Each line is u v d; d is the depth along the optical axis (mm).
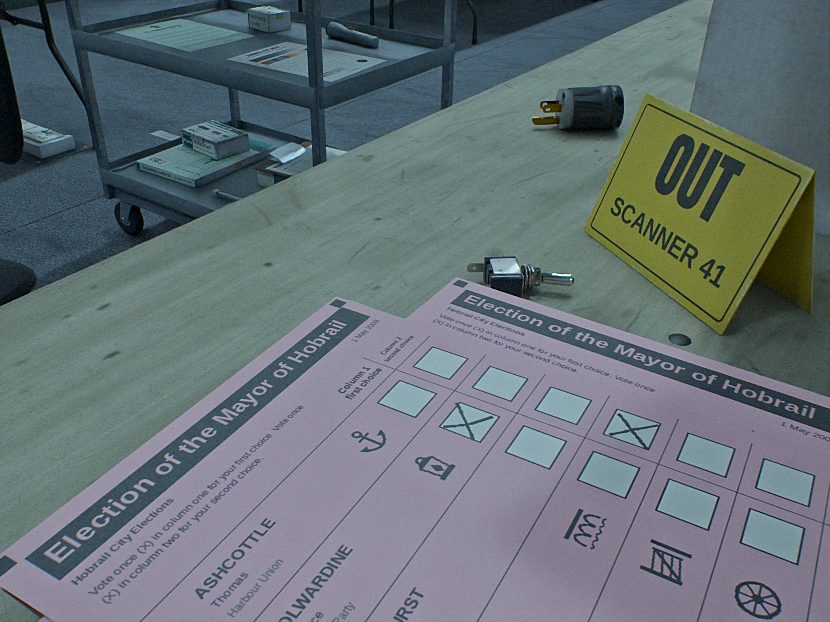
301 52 1831
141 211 2357
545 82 902
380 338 384
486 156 699
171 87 3427
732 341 456
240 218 580
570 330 396
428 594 258
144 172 2100
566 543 277
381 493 296
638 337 392
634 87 893
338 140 2913
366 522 284
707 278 473
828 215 569
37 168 2621
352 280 506
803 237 455
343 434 324
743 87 568
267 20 1972
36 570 263
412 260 531
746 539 281
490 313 408
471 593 259
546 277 493
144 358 429
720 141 476
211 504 290
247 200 608
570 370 367
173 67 1717
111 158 2711
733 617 253
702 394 354
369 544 275
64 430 378
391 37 1952
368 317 400
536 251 546
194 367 423
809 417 341
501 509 290
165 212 2007
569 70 948
